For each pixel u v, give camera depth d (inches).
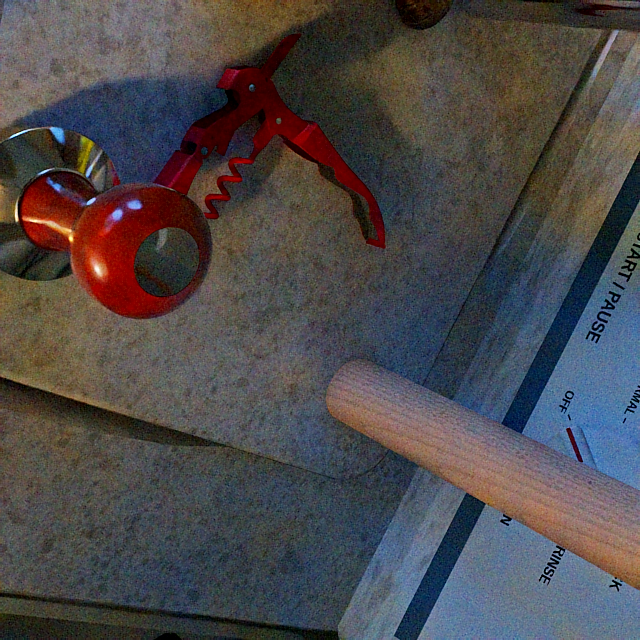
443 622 20.15
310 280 17.23
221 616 18.98
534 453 15.14
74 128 13.44
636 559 13.33
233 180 14.92
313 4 15.38
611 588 19.03
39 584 15.80
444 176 18.64
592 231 20.79
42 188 12.32
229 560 18.50
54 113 13.19
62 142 12.75
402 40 16.84
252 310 16.58
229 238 15.78
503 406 20.71
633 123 20.95
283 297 16.94
